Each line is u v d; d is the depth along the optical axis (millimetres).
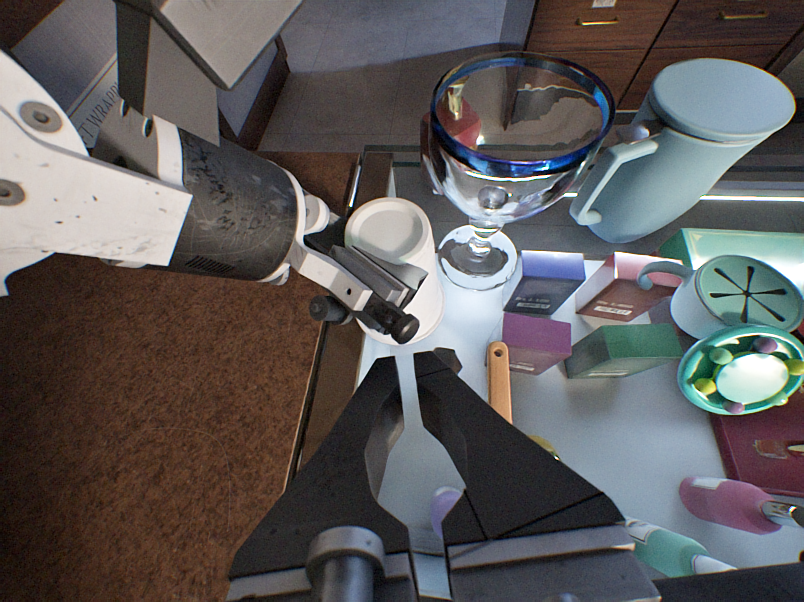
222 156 106
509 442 92
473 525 73
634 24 1212
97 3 923
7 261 75
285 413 287
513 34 1566
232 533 250
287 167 424
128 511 262
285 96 1947
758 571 66
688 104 224
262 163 124
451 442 112
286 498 85
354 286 126
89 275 370
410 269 185
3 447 292
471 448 92
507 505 76
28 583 247
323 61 2080
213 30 83
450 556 68
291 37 2236
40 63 804
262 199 117
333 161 423
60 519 264
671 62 1311
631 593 61
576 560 67
